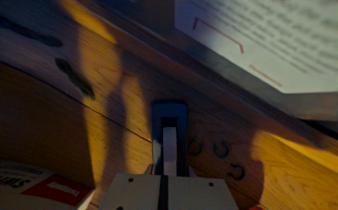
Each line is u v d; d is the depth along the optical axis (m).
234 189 0.322
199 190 0.199
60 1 0.245
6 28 0.303
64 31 0.309
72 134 0.303
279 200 0.324
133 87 0.314
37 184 0.260
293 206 0.326
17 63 0.302
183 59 0.220
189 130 0.318
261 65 0.113
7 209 0.222
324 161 0.292
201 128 0.319
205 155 0.318
